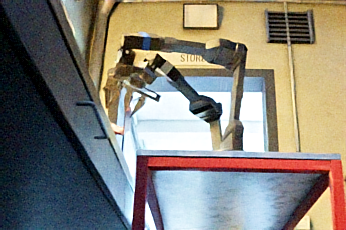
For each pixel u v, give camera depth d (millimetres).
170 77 1497
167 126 5268
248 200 1329
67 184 1182
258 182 1186
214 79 3204
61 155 1002
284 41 3255
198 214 1477
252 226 1605
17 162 1044
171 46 1325
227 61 1407
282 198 1305
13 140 930
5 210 1431
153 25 3346
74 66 889
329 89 3120
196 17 3258
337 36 3266
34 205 1369
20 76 701
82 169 1079
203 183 1202
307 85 3135
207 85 3282
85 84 973
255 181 1179
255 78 3175
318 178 1138
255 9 3366
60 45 796
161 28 3334
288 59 3209
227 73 3178
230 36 3289
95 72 3104
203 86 3296
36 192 1250
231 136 1262
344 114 3053
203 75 3179
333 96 3101
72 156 1006
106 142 1197
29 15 645
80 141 950
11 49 634
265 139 3106
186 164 1032
